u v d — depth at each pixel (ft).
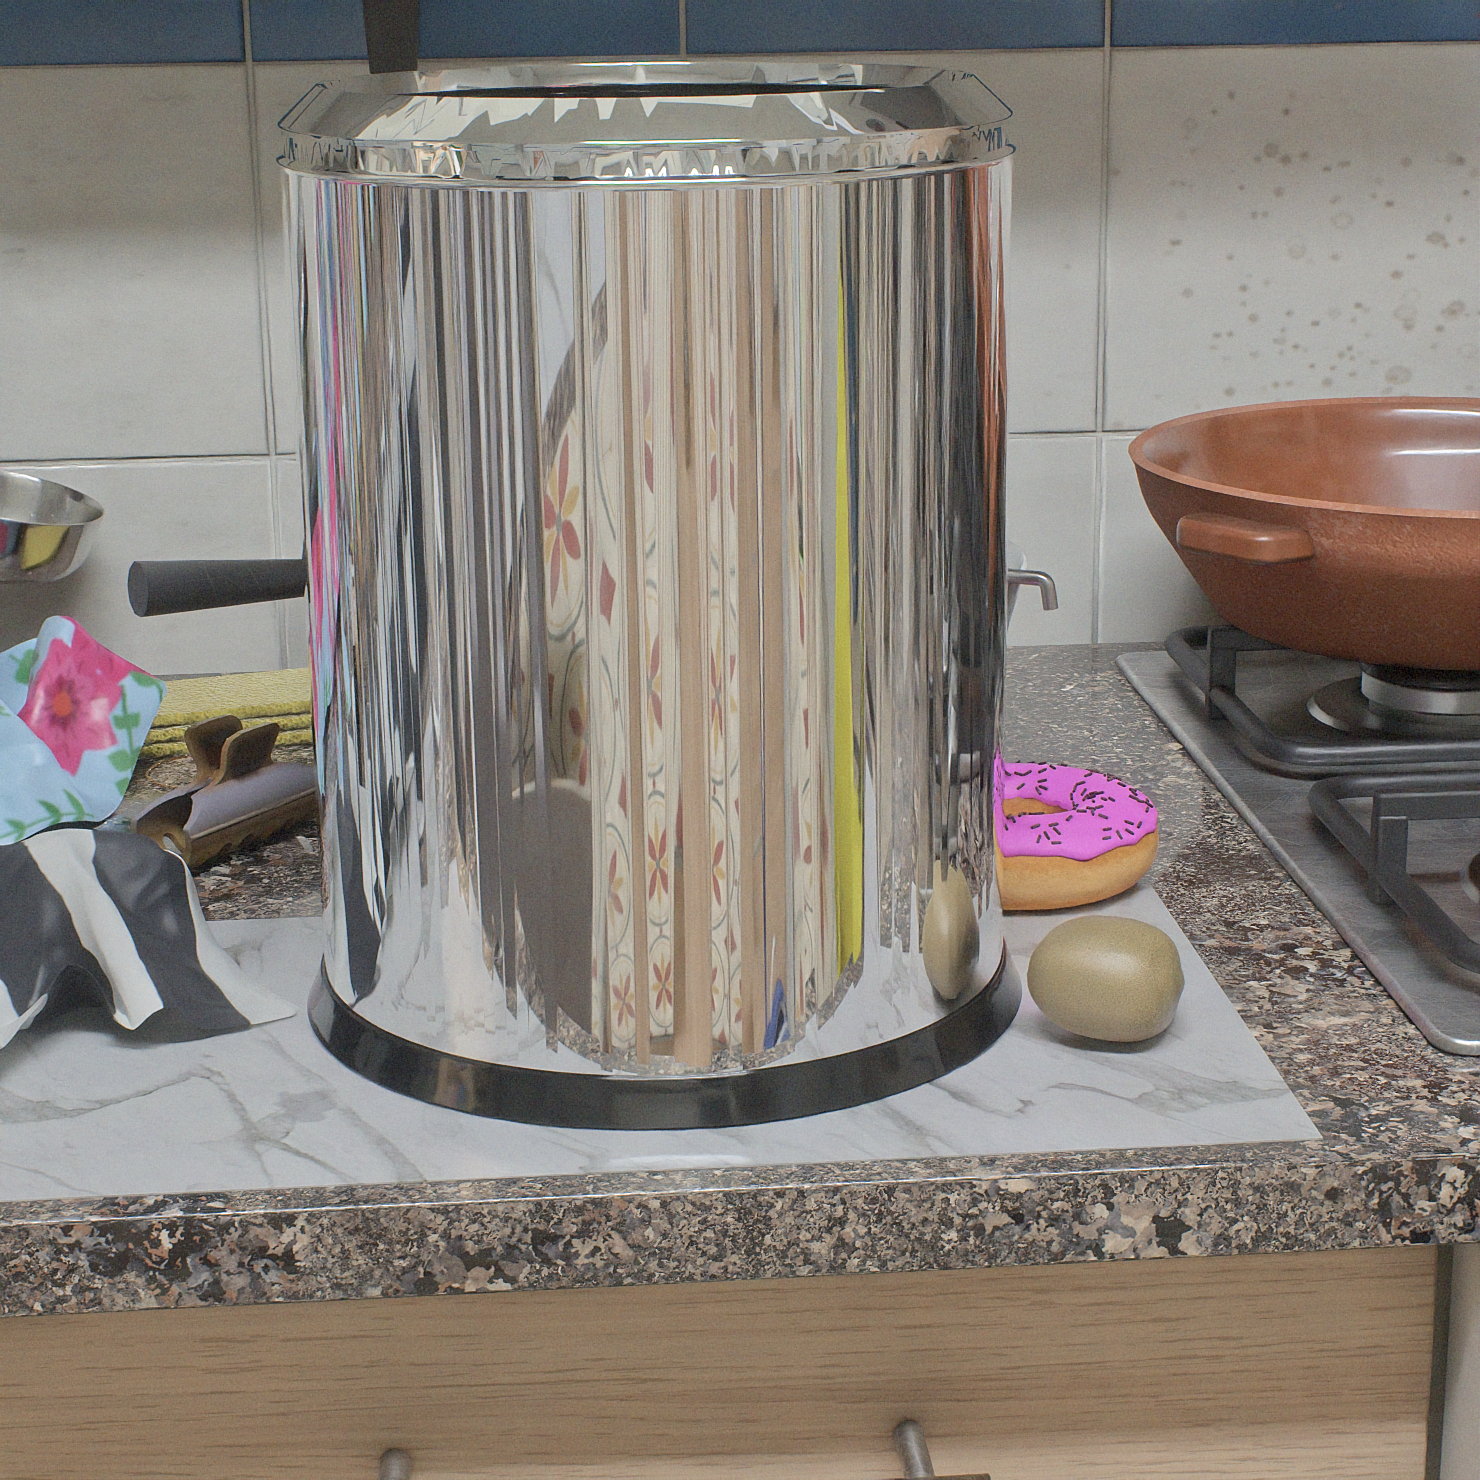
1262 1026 3.096
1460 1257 2.930
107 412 4.512
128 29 4.358
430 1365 2.887
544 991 2.841
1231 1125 2.839
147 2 4.350
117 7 4.348
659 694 2.742
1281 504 3.799
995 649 2.989
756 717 2.763
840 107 2.671
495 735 2.784
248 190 4.438
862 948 2.880
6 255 4.434
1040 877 3.396
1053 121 4.514
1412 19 4.519
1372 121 4.557
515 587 2.734
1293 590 3.889
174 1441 2.886
